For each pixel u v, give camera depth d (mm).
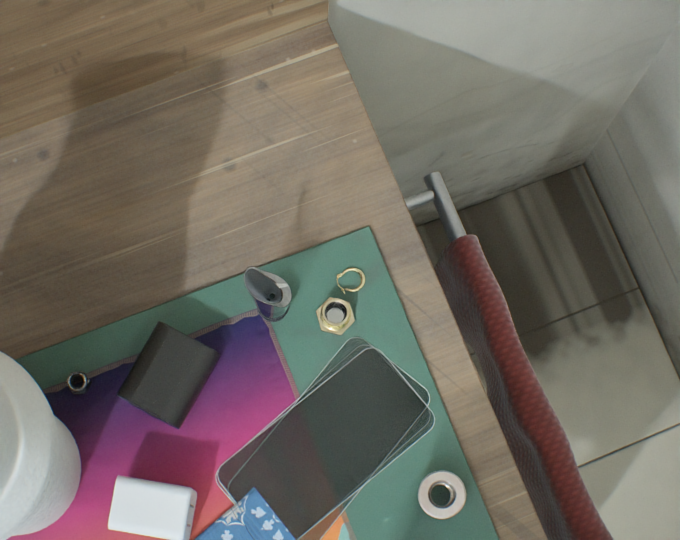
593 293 1730
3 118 846
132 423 830
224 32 856
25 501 641
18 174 872
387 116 1231
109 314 851
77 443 825
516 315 1720
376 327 851
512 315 1719
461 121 1344
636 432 1687
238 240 866
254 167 878
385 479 827
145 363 806
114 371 837
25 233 862
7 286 853
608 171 1682
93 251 861
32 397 652
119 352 841
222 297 852
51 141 878
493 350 952
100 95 875
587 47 1264
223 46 878
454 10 1031
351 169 880
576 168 1772
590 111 1511
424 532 820
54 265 858
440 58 1130
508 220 1751
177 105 887
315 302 853
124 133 881
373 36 1019
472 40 1117
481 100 1300
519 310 1721
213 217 869
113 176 874
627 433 1687
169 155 878
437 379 848
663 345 1716
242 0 820
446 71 1170
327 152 882
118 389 834
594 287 1732
